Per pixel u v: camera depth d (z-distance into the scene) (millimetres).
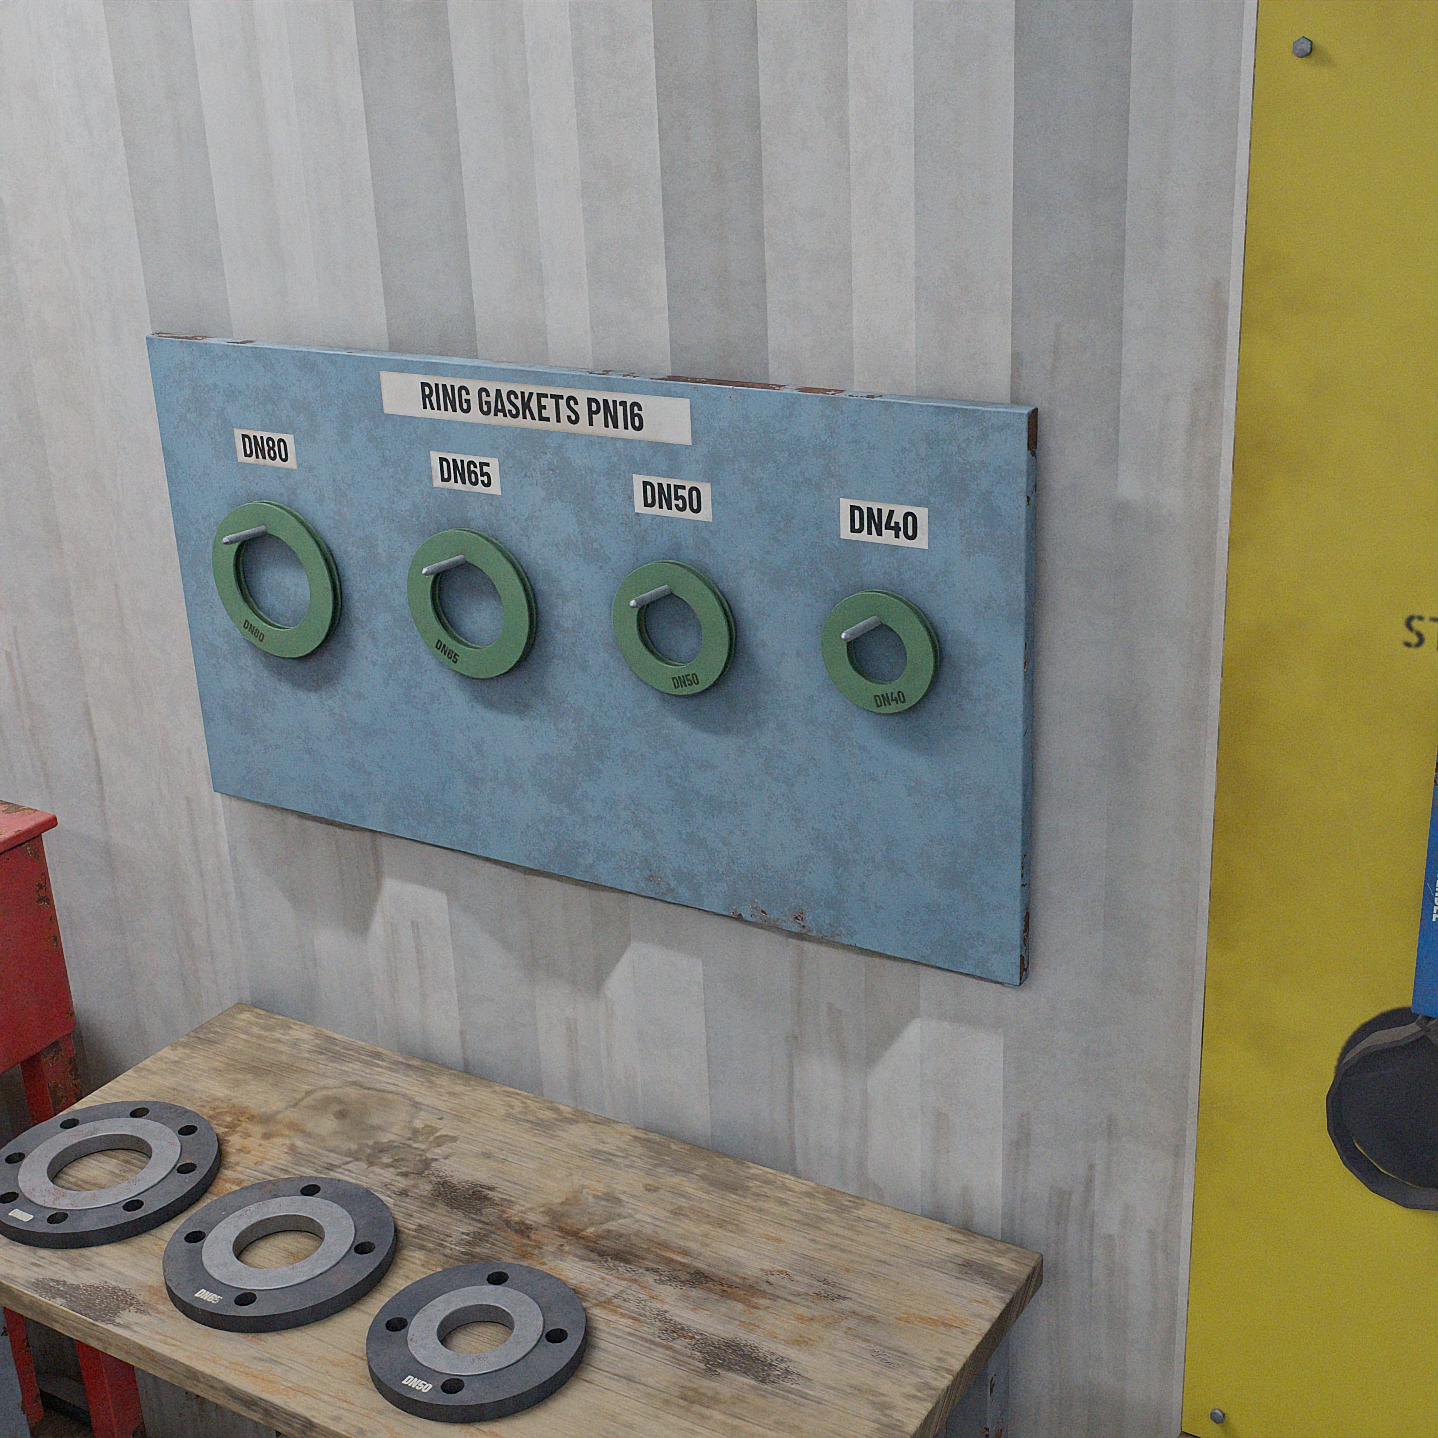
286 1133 1784
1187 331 1310
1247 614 1296
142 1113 1809
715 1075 1722
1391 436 1208
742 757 1556
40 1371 2551
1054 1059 1546
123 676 2009
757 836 1575
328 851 1935
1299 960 1360
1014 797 1437
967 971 1512
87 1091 2239
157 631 1908
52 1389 2524
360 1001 1986
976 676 1419
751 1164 1709
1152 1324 1602
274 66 1619
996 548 1376
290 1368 1487
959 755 1450
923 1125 1614
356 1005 1991
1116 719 1434
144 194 1728
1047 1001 1527
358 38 1545
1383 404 1204
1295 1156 1414
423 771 1749
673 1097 1754
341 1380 1472
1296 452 1242
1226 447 1321
